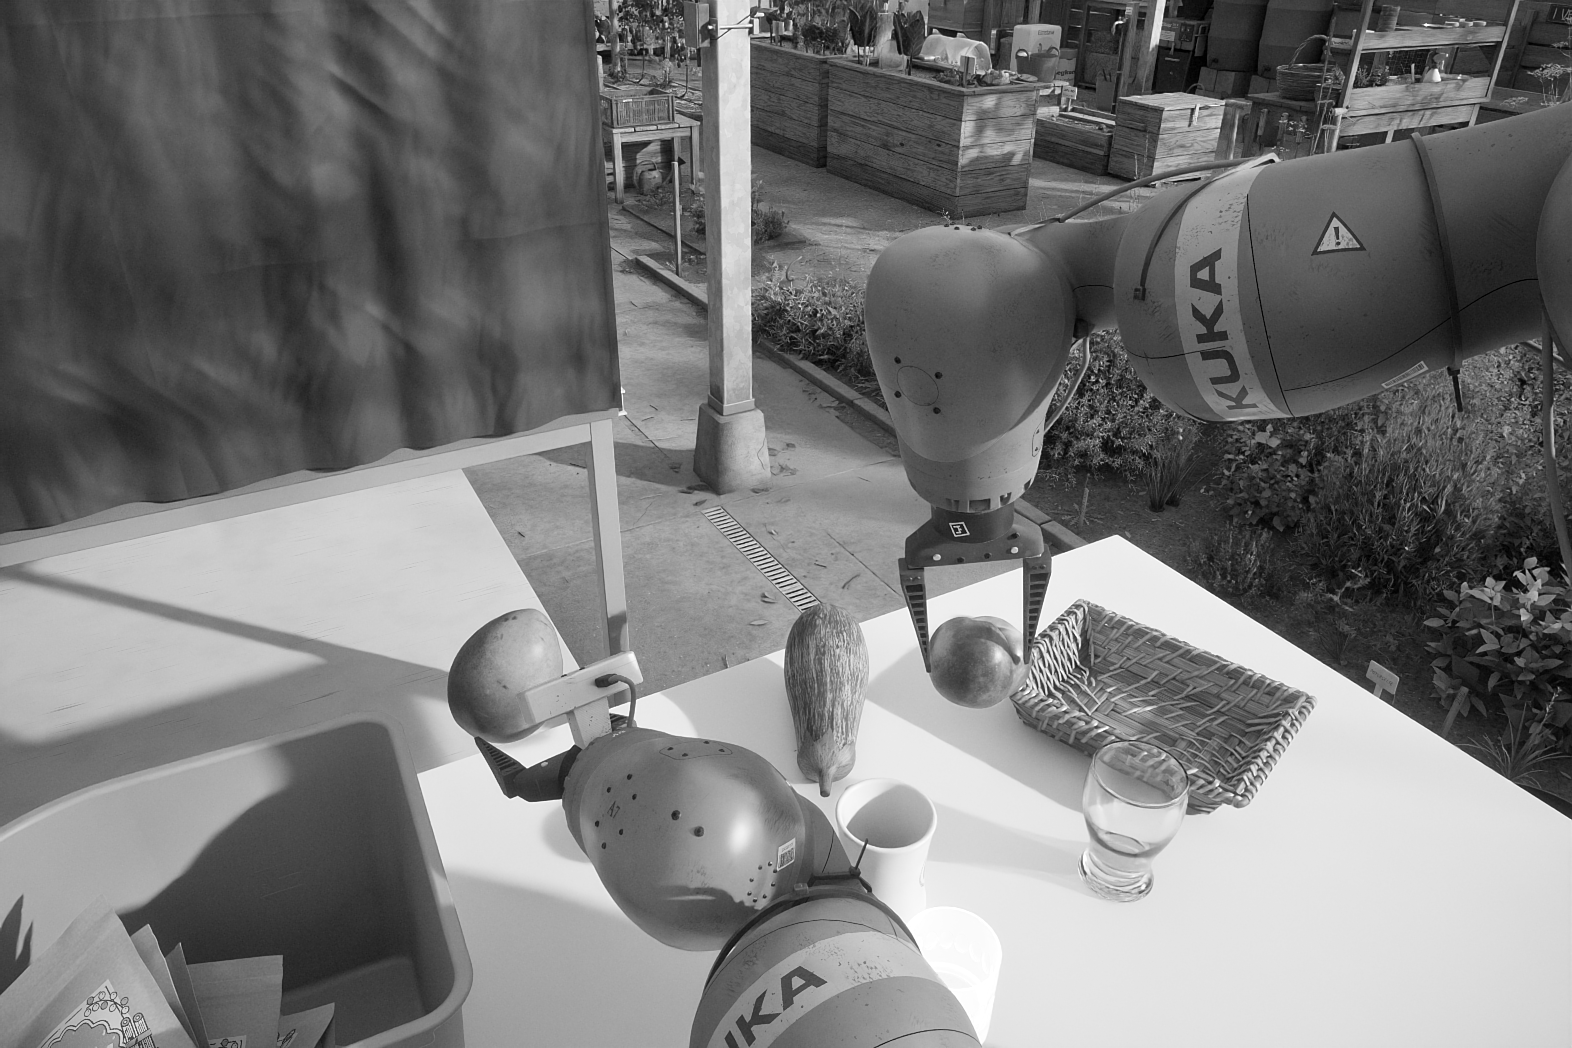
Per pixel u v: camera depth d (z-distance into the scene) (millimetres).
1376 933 969
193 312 1352
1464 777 1145
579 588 2910
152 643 2293
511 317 1555
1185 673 1245
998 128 6128
